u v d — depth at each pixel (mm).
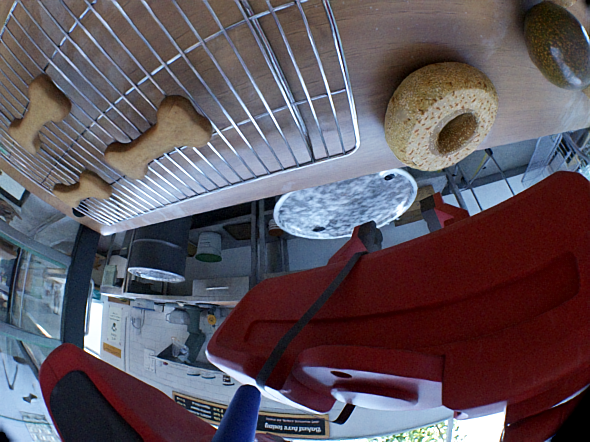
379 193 639
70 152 177
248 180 203
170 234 1533
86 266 335
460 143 149
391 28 107
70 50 89
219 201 285
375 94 156
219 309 2091
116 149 139
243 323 114
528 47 65
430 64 118
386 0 90
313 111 139
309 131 191
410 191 635
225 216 2251
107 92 131
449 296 51
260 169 234
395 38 113
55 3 51
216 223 1889
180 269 1514
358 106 167
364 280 86
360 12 100
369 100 162
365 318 71
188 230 1749
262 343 93
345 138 199
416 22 99
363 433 1076
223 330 110
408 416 1034
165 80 135
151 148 139
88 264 341
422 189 1517
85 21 76
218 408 1539
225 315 2070
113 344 2294
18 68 73
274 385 62
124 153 141
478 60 112
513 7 55
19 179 193
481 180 1817
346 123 183
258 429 1331
